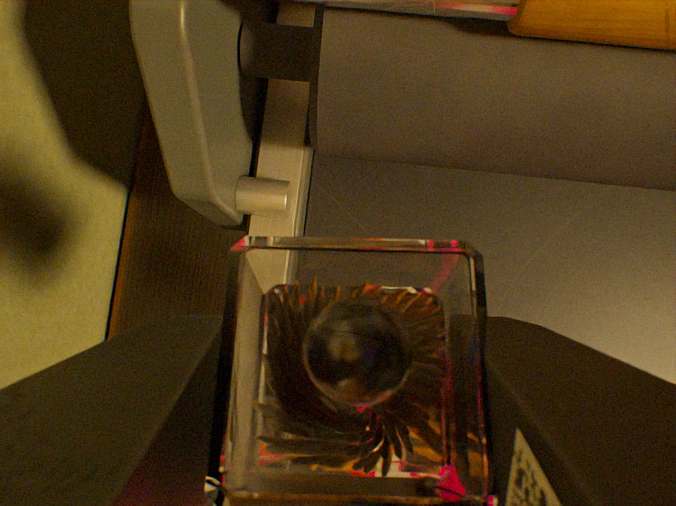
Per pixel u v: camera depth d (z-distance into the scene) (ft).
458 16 0.583
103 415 0.197
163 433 0.192
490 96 0.647
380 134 0.703
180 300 1.216
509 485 0.217
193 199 0.738
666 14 0.528
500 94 0.645
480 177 0.981
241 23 0.764
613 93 0.633
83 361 0.249
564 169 0.730
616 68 0.624
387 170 0.987
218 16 0.648
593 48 0.621
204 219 1.236
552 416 0.198
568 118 0.654
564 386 0.224
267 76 0.781
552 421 0.194
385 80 0.648
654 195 0.969
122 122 1.202
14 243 0.862
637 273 0.954
